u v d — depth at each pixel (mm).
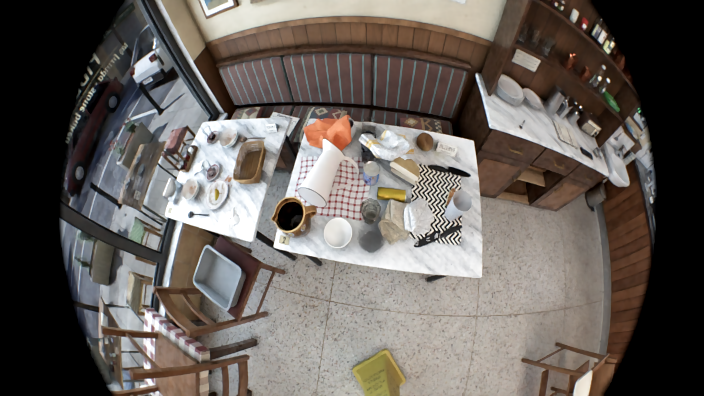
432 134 1109
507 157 1170
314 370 1355
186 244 1379
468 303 1472
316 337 1449
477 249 884
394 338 1425
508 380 1181
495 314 1414
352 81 1373
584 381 491
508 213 1705
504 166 1247
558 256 1508
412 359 1357
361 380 1158
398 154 930
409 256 895
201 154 1160
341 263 1641
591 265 1403
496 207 1733
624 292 874
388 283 1572
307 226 866
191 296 1414
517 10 578
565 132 959
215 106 1539
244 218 988
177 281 1257
